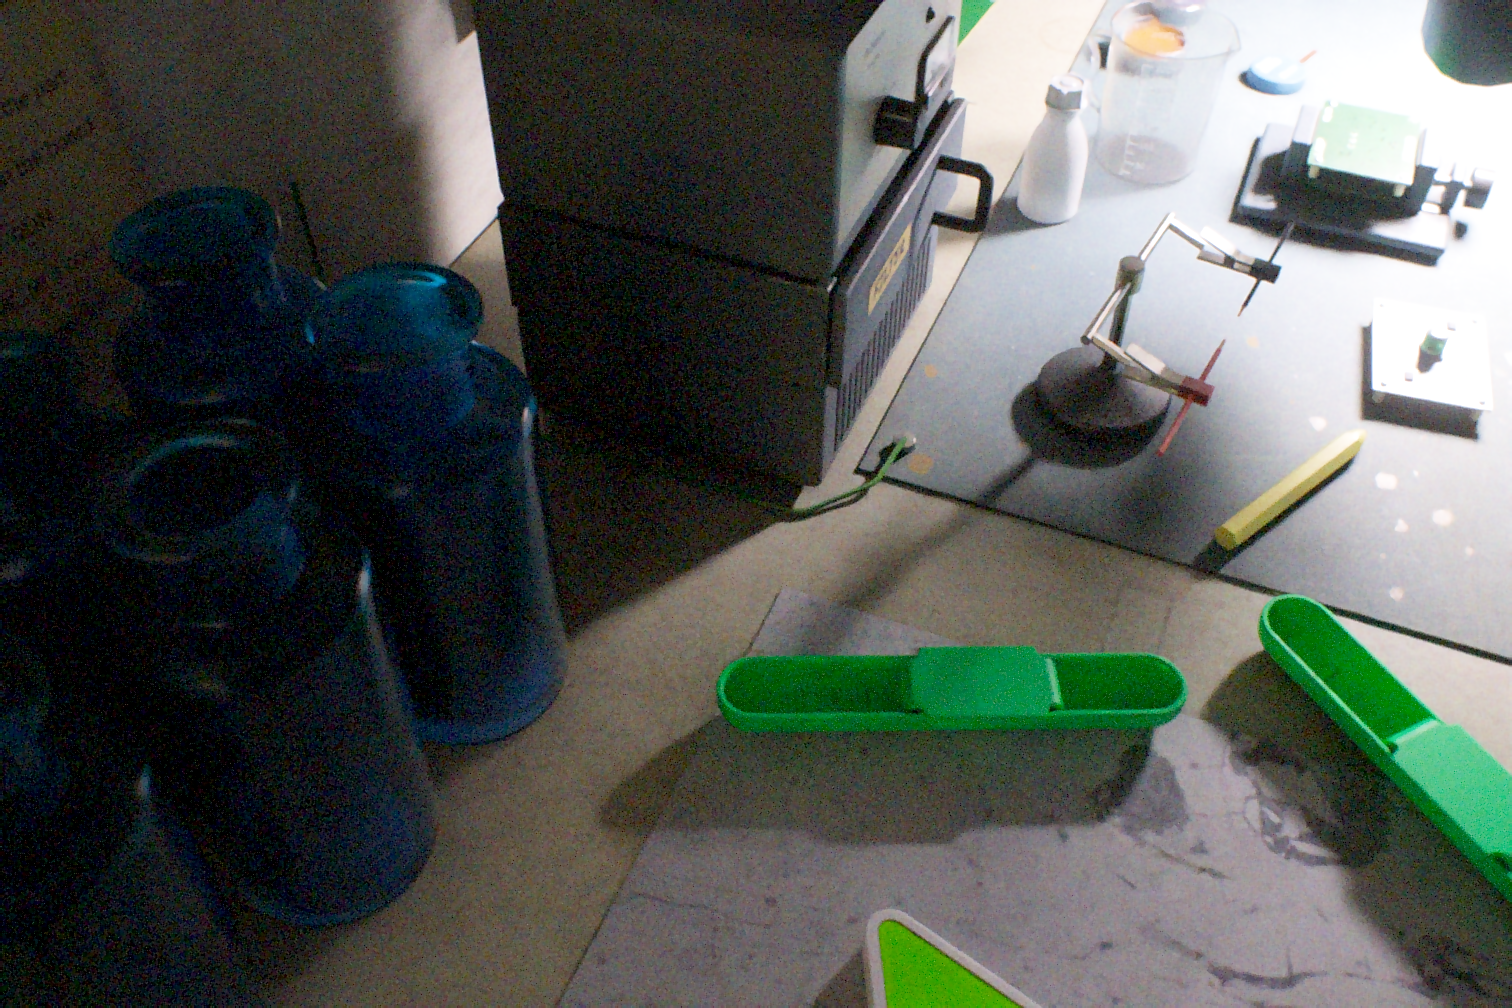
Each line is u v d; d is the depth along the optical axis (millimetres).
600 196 640
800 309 638
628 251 656
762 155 589
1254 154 947
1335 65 1031
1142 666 627
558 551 697
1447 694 636
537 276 691
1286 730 622
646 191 627
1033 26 1077
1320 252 869
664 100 590
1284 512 713
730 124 585
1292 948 550
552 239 670
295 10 672
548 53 598
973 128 974
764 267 634
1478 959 546
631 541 702
